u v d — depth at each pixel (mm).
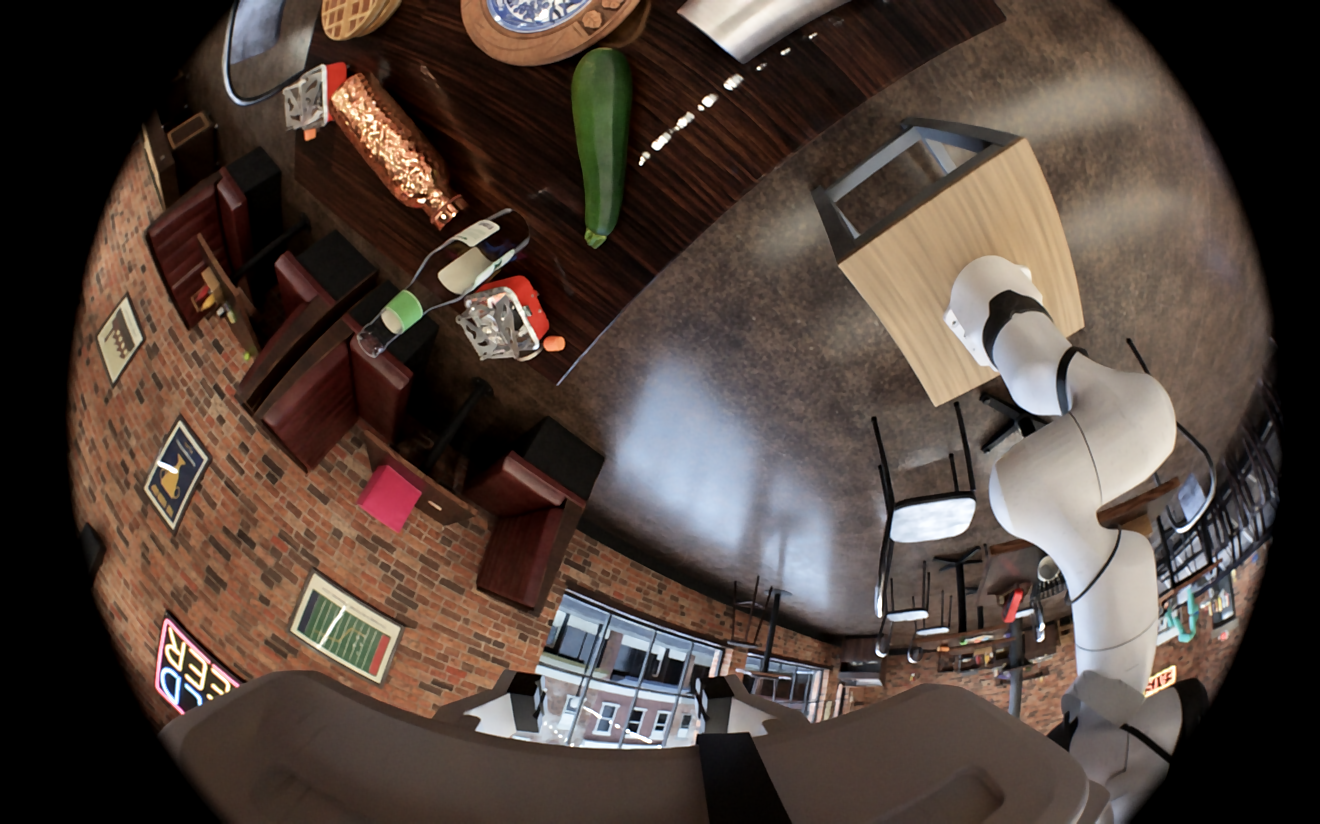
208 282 574
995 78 322
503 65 194
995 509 262
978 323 364
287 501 1400
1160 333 415
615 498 2722
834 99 183
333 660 1232
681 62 188
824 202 669
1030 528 215
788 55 164
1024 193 252
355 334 1272
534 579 1654
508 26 146
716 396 1573
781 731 62
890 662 7092
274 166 764
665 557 3628
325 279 1154
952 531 1150
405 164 231
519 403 2040
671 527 2894
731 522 2536
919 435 1400
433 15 126
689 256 1094
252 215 809
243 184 593
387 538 1942
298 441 1196
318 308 1111
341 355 1207
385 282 1442
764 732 69
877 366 1208
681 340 1381
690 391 1591
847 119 622
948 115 489
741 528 2579
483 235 290
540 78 208
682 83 204
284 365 986
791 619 5038
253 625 838
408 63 171
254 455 1247
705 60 183
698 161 260
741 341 1310
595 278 387
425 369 2036
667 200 297
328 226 1191
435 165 256
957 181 297
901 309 479
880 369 1214
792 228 926
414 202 269
